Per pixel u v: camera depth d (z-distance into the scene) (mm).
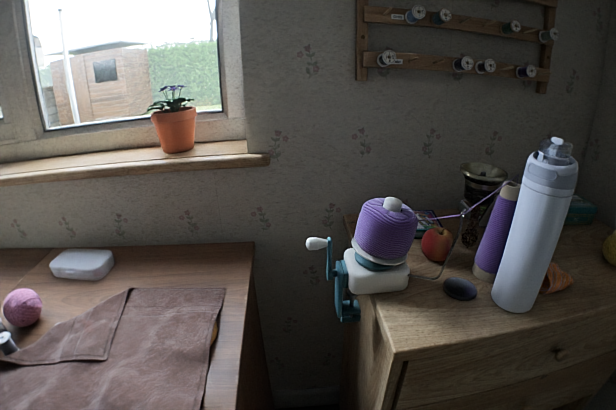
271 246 803
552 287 460
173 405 356
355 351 742
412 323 438
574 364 539
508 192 458
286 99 658
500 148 749
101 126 774
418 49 634
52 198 688
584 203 681
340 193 760
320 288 874
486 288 498
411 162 744
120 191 702
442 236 551
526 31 585
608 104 676
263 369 837
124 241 759
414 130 711
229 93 764
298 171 728
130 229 746
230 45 715
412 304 475
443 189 782
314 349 980
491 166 566
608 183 705
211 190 726
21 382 361
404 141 720
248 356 601
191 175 706
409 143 723
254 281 844
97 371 405
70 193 689
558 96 700
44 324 479
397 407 498
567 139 754
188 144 727
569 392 593
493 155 755
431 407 513
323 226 793
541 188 363
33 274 612
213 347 471
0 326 421
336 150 715
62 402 343
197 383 406
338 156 722
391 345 406
